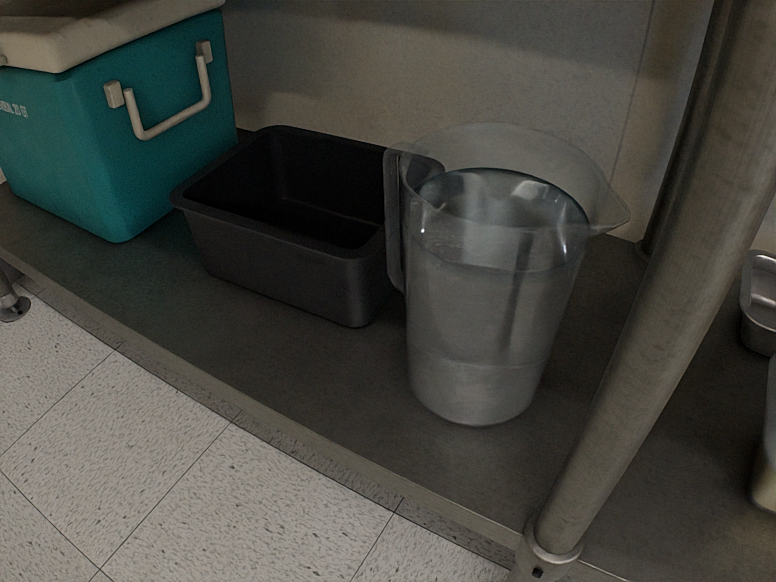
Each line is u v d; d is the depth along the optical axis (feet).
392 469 1.683
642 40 2.172
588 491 1.178
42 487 2.465
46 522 2.325
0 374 3.000
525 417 1.821
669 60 2.163
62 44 1.827
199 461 2.628
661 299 0.796
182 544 2.303
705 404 1.836
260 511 2.441
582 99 2.491
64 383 2.969
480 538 2.346
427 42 2.712
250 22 3.183
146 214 2.596
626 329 0.905
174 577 2.185
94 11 1.959
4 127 2.439
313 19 2.956
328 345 2.067
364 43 2.899
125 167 2.369
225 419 2.819
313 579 2.208
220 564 2.243
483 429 1.789
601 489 1.163
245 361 2.007
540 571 1.481
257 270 2.151
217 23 2.501
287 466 2.620
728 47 0.562
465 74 2.723
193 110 2.519
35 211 2.800
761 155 0.588
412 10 2.636
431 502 1.671
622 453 1.053
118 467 2.582
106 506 2.418
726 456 1.673
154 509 2.424
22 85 2.067
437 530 2.379
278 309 2.210
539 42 2.422
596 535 1.503
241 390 1.908
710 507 1.542
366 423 1.810
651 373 0.882
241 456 2.657
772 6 0.484
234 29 3.280
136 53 2.165
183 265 2.421
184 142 2.641
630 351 0.898
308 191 2.659
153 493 2.486
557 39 2.370
